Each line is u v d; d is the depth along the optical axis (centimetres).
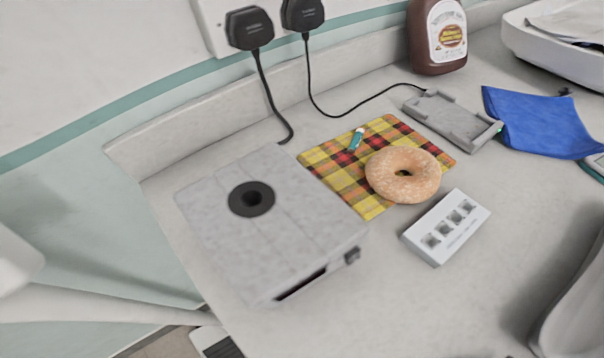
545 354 16.9
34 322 44.8
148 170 34.2
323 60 38.4
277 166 24.5
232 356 86.4
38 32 18.9
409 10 37.5
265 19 25.6
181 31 26.5
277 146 26.0
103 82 25.3
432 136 36.8
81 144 28.5
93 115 27.1
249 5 25.1
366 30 42.7
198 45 29.0
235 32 24.9
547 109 38.5
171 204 32.4
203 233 20.9
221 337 91.1
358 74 45.5
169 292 71.1
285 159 24.9
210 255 19.8
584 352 19.6
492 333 21.3
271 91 37.3
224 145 37.8
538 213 28.5
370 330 22.7
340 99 42.5
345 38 41.5
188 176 34.9
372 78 45.8
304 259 19.2
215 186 23.6
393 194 29.0
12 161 24.5
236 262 19.3
